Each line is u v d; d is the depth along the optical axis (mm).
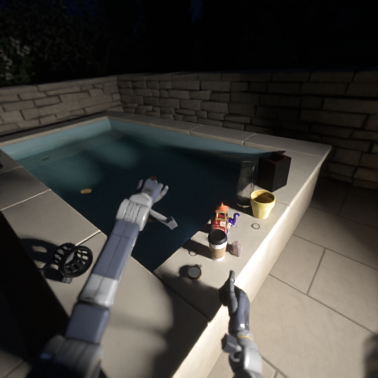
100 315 369
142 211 491
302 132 2052
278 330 992
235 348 390
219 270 698
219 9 5508
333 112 1808
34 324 1103
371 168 1841
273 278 1220
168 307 606
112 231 449
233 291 546
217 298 618
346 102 1711
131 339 543
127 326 571
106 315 373
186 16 5326
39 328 1084
